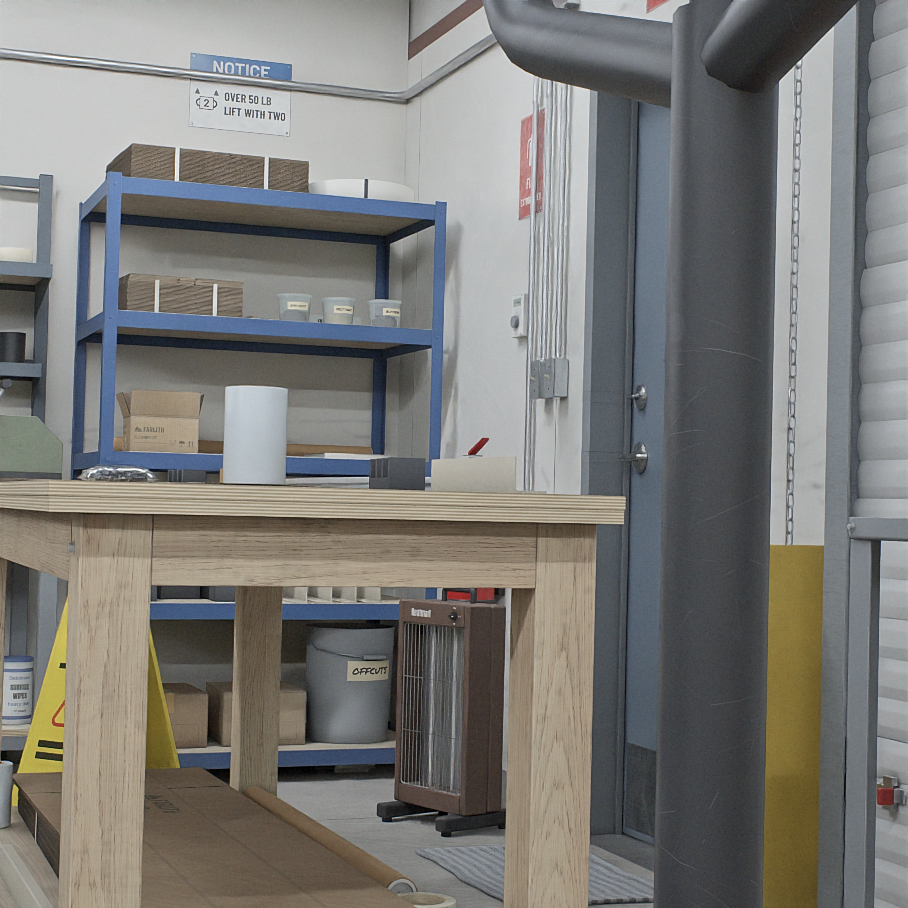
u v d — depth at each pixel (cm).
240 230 589.1
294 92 599.0
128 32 579.0
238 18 592.4
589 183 462.3
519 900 233.6
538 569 232.2
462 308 553.4
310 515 216.6
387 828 459.5
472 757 453.7
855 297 334.4
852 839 220.8
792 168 368.5
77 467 556.3
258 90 594.2
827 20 49.9
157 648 578.5
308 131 600.5
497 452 521.0
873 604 224.3
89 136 573.8
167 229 582.4
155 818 314.1
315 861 279.9
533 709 231.6
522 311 499.6
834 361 330.2
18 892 277.9
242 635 386.4
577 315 469.7
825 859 327.3
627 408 459.4
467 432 545.4
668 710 53.7
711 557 53.0
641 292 457.1
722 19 52.7
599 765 456.0
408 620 472.5
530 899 230.8
